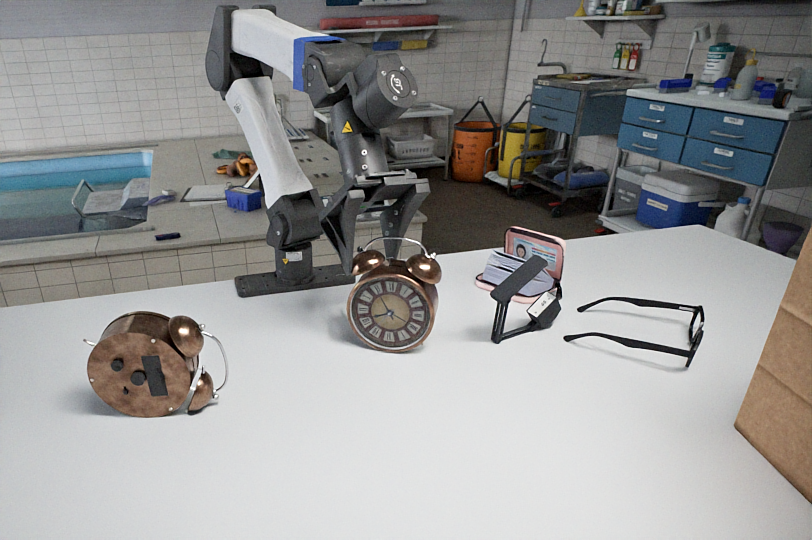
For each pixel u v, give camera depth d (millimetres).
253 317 866
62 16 4232
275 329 830
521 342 776
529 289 879
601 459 571
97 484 562
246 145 4520
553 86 3861
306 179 891
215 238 2607
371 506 526
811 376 506
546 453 581
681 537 485
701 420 620
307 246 931
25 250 2550
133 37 4392
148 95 4606
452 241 3677
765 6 2872
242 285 946
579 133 3719
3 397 700
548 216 4061
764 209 2830
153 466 582
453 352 759
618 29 3816
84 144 4674
